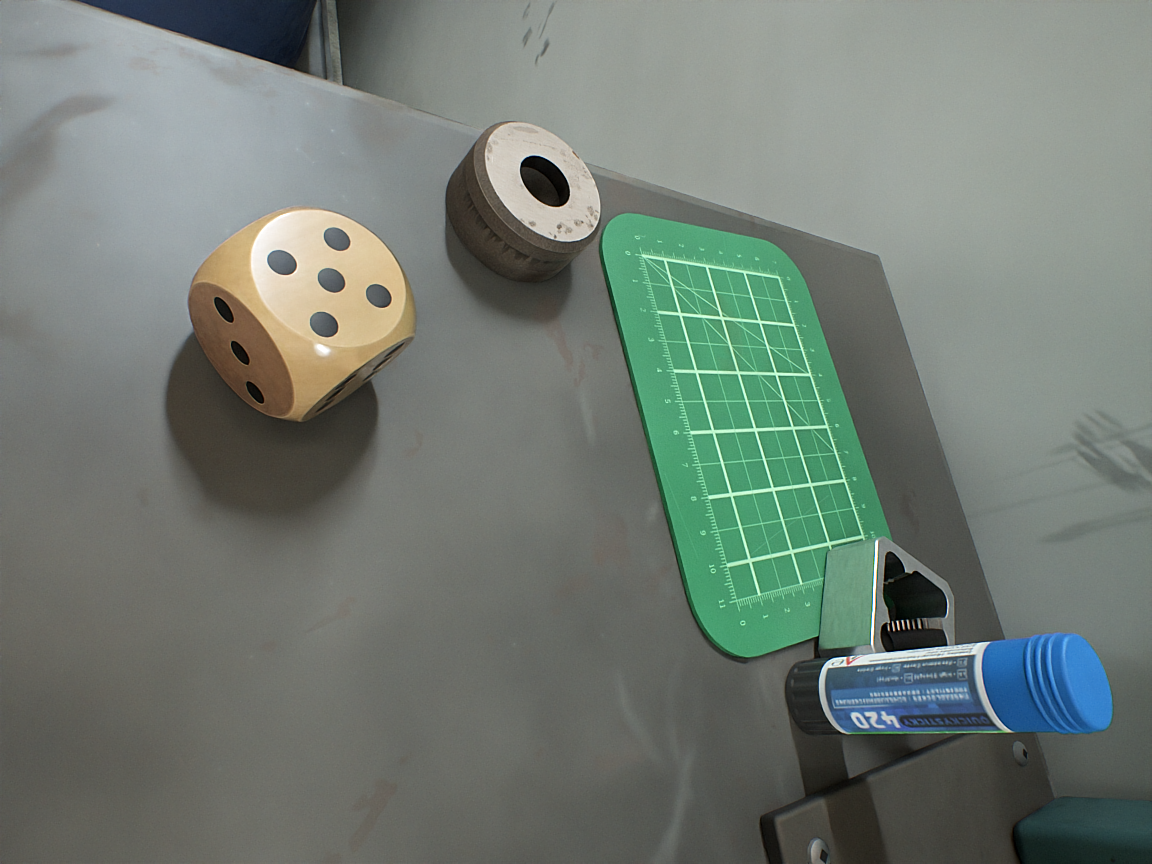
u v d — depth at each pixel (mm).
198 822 151
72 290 171
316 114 229
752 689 252
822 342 351
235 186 205
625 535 243
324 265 166
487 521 214
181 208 193
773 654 263
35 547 151
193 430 176
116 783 145
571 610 221
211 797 154
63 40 191
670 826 215
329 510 189
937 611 294
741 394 301
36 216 172
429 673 189
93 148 186
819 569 291
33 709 142
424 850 174
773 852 229
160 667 156
